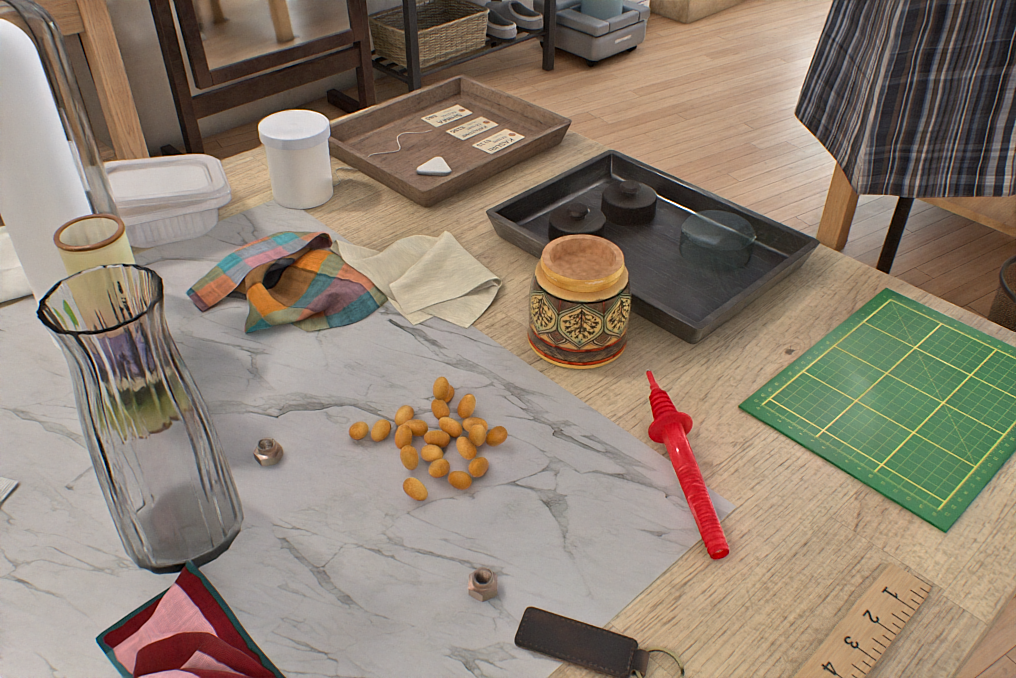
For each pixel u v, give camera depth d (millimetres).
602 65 3307
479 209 964
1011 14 1184
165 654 534
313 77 2686
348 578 594
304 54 2567
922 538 622
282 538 619
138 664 531
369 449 685
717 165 2709
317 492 652
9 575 595
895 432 699
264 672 529
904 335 794
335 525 628
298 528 626
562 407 722
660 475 666
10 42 620
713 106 3034
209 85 2408
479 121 1114
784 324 809
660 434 682
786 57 3373
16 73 626
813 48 3444
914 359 768
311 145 917
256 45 2462
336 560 605
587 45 3216
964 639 561
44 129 658
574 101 3062
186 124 2461
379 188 999
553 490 654
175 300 833
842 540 620
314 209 963
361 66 2788
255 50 2466
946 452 683
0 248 882
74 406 721
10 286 826
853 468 670
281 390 737
